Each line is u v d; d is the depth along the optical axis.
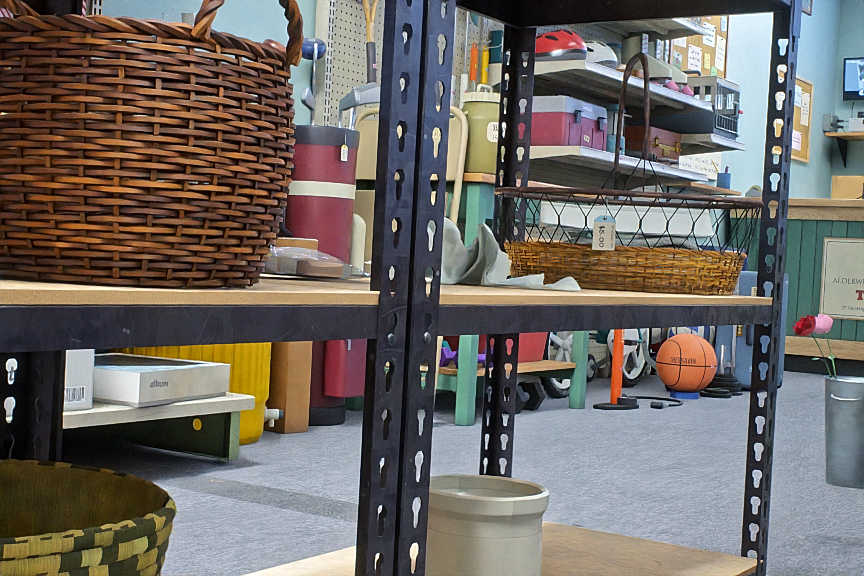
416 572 1.064
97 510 1.099
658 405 4.629
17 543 0.837
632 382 5.411
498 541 1.228
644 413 4.469
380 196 1.046
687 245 1.695
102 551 0.881
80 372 2.504
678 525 2.530
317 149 3.656
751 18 7.209
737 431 4.100
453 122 3.870
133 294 0.788
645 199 6.052
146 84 0.799
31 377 1.281
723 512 2.694
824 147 8.462
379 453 1.010
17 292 0.716
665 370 5.034
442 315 1.078
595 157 4.631
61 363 1.272
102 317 0.768
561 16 1.994
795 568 2.212
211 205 0.831
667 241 1.694
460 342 3.871
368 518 1.004
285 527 2.316
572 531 1.933
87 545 0.869
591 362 5.523
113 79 0.792
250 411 3.251
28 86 0.803
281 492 2.649
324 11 3.997
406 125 1.016
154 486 1.056
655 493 2.878
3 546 0.831
